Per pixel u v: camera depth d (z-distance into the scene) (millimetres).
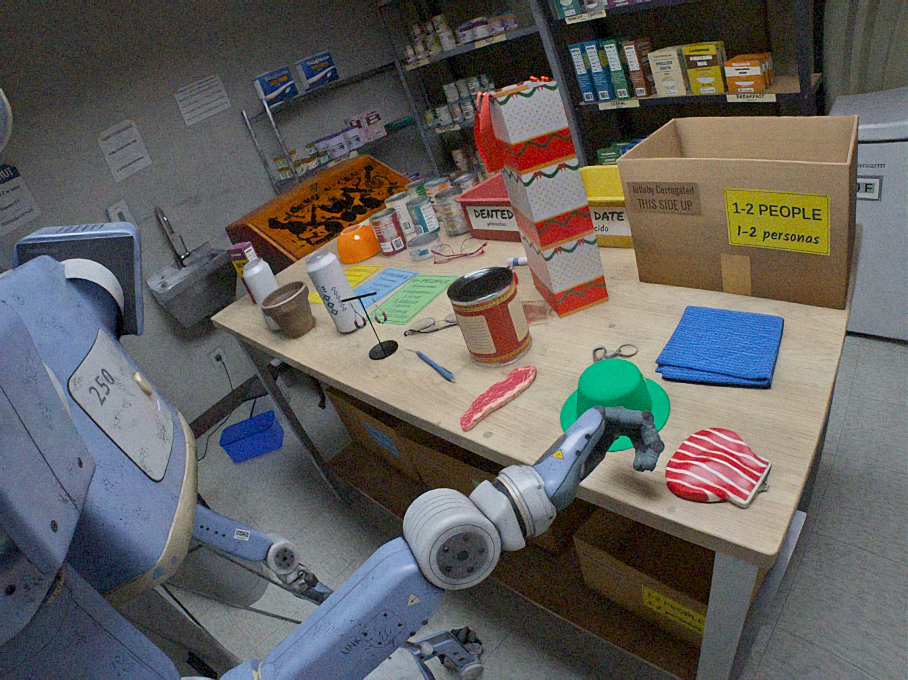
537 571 1153
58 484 240
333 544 1694
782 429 481
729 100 1610
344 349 989
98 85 1928
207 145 2403
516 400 692
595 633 959
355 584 393
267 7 2421
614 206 922
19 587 223
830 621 905
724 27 1794
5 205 1758
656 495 483
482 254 1166
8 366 223
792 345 579
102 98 1958
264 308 1056
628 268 895
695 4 1810
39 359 259
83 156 1962
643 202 747
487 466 1512
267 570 1656
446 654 1040
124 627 308
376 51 2976
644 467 453
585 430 445
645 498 485
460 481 1286
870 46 1468
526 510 399
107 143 2029
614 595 979
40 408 245
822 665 847
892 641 842
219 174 2485
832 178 508
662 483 493
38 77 1750
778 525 392
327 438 2251
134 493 385
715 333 643
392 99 3135
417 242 1274
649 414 469
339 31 2769
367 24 2886
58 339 373
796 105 1772
